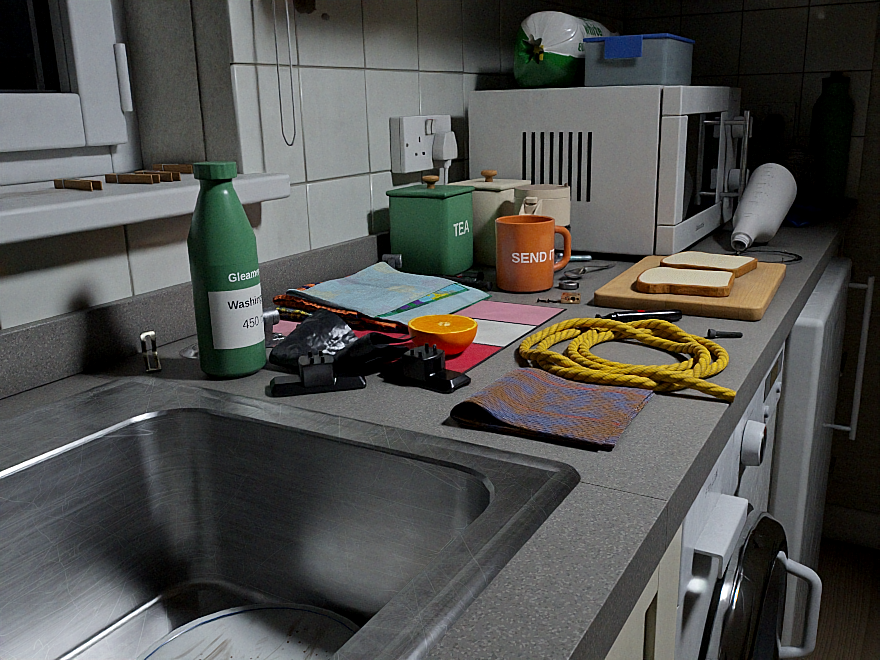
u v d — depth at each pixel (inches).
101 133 38.93
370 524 24.64
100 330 32.32
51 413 27.34
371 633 15.55
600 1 77.86
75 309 31.95
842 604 75.02
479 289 44.35
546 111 50.81
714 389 27.13
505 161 53.03
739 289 39.79
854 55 74.83
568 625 15.79
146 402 28.15
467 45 56.54
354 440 24.54
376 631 15.60
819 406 50.16
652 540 19.56
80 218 29.46
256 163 39.78
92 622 25.67
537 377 28.67
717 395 27.14
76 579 25.11
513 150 52.56
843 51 75.19
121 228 33.39
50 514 24.25
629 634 21.91
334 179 45.40
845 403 82.57
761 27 78.11
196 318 30.40
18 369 29.46
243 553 27.71
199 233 29.22
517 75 54.68
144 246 34.49
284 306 39.39
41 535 24.03
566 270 48.73
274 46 39.95
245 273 29.82
